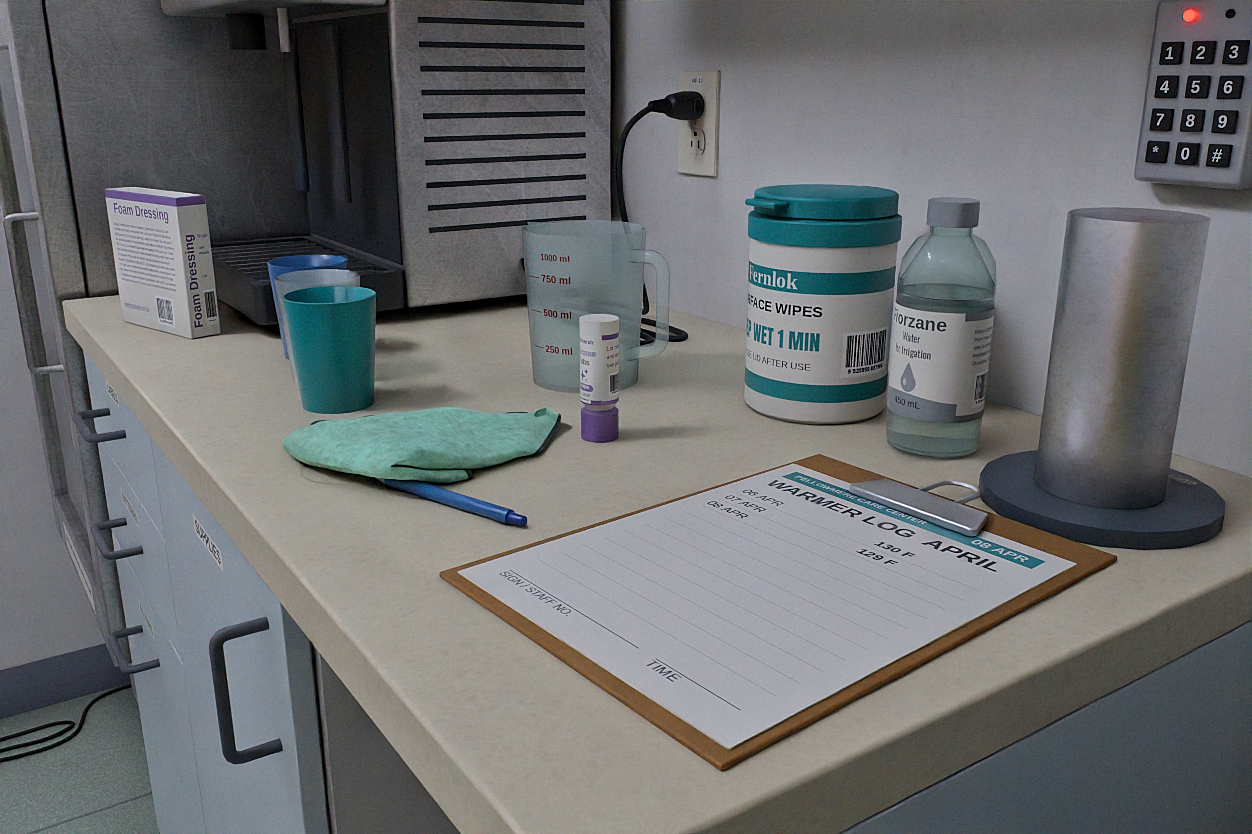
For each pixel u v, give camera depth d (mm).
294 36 1300
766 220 845
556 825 405
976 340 766
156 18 1349
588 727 466
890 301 868
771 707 473
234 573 824
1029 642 537
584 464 782
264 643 778
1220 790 674
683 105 1174
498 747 452
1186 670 603
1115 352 646
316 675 749
